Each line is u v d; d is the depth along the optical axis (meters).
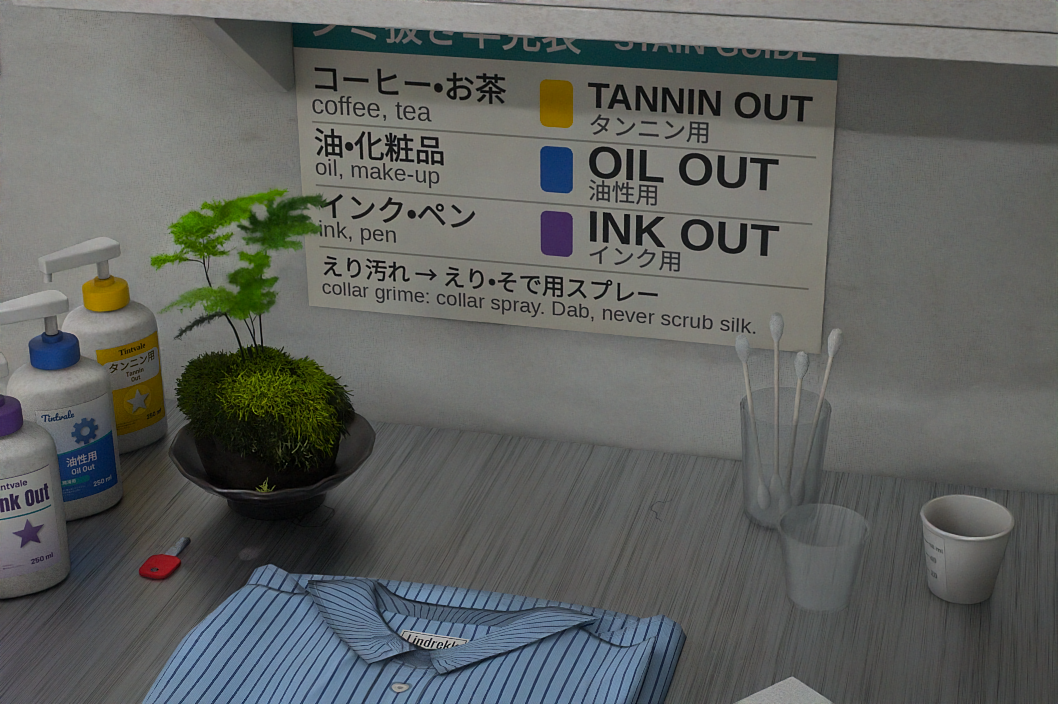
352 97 1.386
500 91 1.355
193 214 1.288
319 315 1.470
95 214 1.484
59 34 1.428
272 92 1.403
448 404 1.473
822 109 1.301
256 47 1.316
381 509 1.350
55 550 1.244
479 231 1.404
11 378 1.315
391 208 1.414
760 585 1.251
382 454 1.429
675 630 1.178
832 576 1.261
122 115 1.442
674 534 1.314
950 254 1.322
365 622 1.172
